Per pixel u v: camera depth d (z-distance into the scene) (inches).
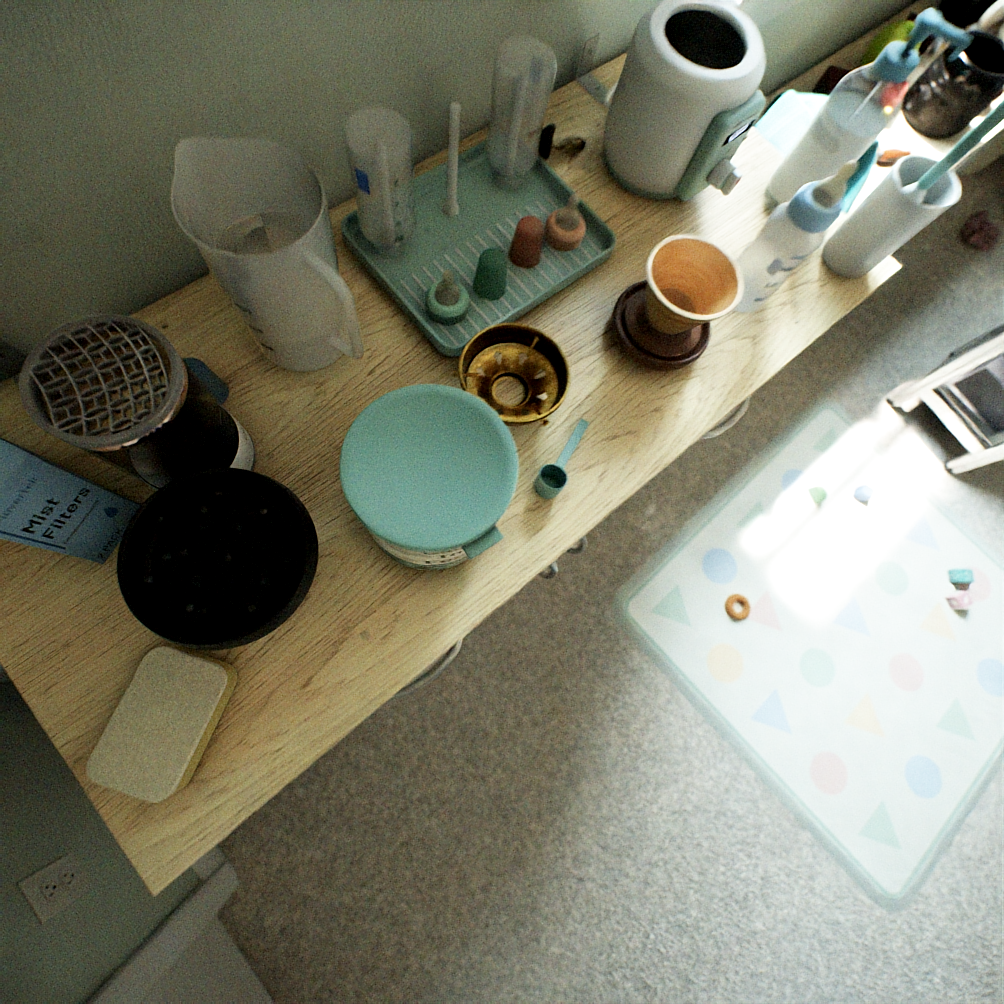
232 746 16.90
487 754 50.33
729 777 52.45
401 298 21.07
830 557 59.91
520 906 47.28
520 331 20.66
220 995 38.80
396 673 18.10
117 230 18.21
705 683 54.36
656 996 46.72
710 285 20.72
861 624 58.18
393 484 14.70
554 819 49.52
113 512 17.16
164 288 21.23
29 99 14.08
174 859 15.91
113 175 16.79
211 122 17.46
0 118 14.00
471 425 15.46
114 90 15.11
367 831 47.38
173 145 17.25
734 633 56.16
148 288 20.76
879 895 50.97
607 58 27.99
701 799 51.58
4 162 14.77
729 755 53.03
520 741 51.00
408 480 14.78
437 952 45.60
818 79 45.25
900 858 52.08
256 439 19.70
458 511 14.72
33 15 12.91
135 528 14.66
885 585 59.80
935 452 65.85
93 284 19.16
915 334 70.53
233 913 44.58
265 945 44.26
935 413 67.45
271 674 17.61
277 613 14.38
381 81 20.35
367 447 14.89
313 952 44.53
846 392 66.66
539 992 45.73
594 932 47.44
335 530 19.15
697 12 21.18
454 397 15.57
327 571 18.73
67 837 34.03
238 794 16.56
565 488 20.67
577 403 21.74
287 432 19.91
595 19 25.23
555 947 46.76
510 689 52.19
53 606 17.35
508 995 45.40
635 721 52.81
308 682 17.68
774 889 50.22
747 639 56.15
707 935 48.49
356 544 19.11
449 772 49.51
